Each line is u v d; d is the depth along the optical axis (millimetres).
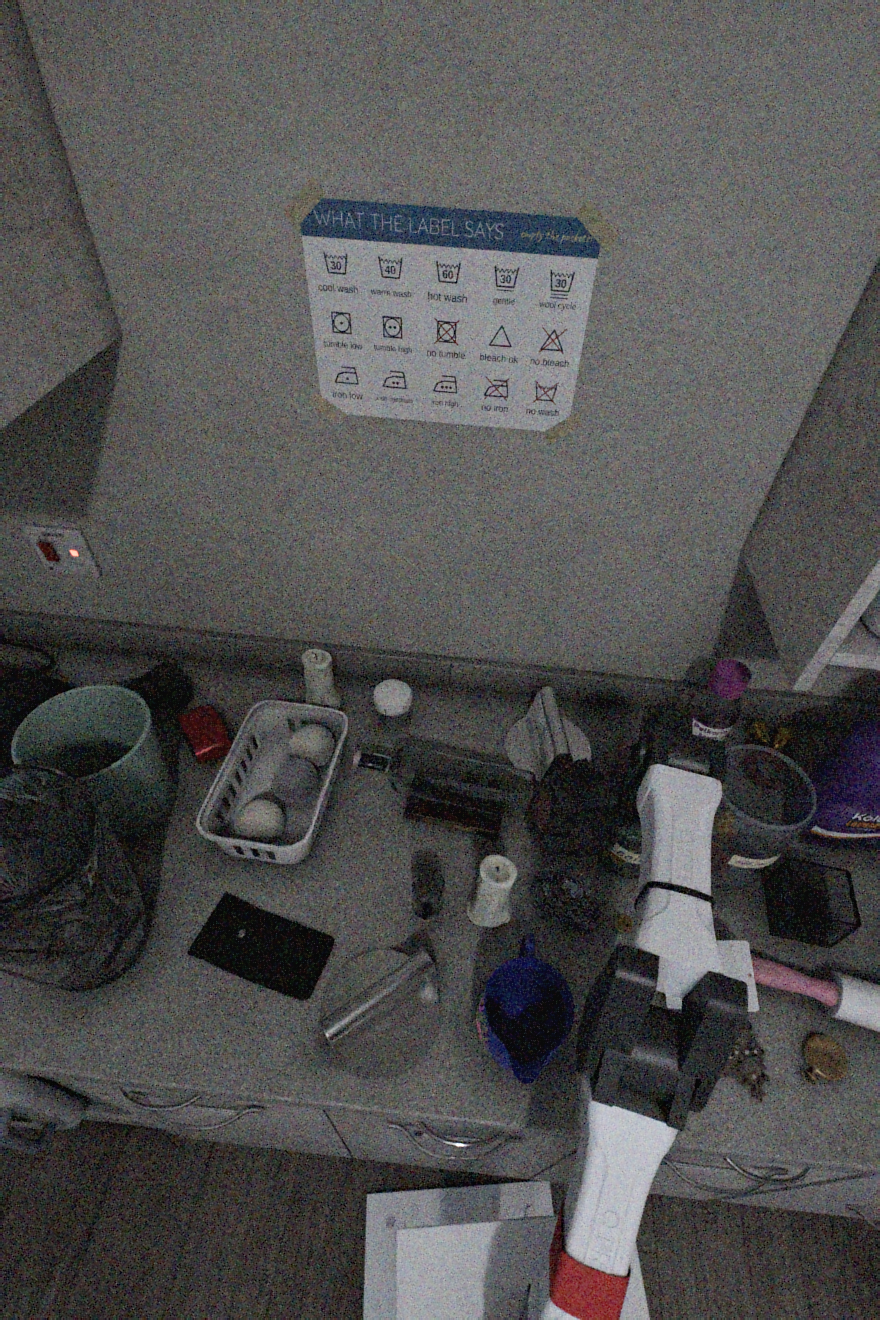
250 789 936
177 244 656
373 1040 723
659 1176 1059
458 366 719
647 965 437
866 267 618
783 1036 753
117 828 836
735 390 713
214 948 775
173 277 680
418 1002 753
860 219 591
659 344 685
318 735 932
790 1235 1336
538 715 1064
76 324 648
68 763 865
